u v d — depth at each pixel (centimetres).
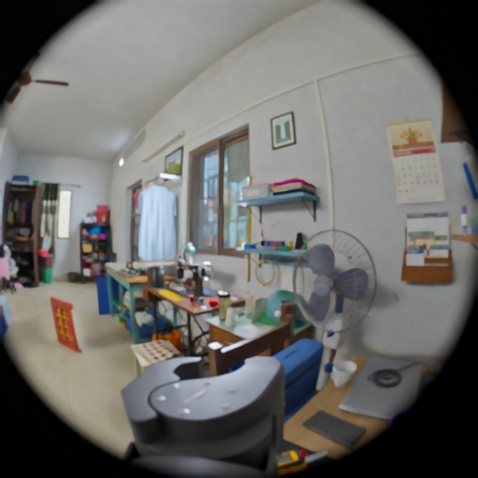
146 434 5.1
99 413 93.0
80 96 234.5
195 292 164.7
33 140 323.1
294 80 136.5
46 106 228.8
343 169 113.6
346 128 110.7
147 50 178.1
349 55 101.9
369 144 100.8
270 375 9.9
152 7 118.9
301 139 134.5
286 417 50.7
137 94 262.2
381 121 93.9
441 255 67.5
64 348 164.4
